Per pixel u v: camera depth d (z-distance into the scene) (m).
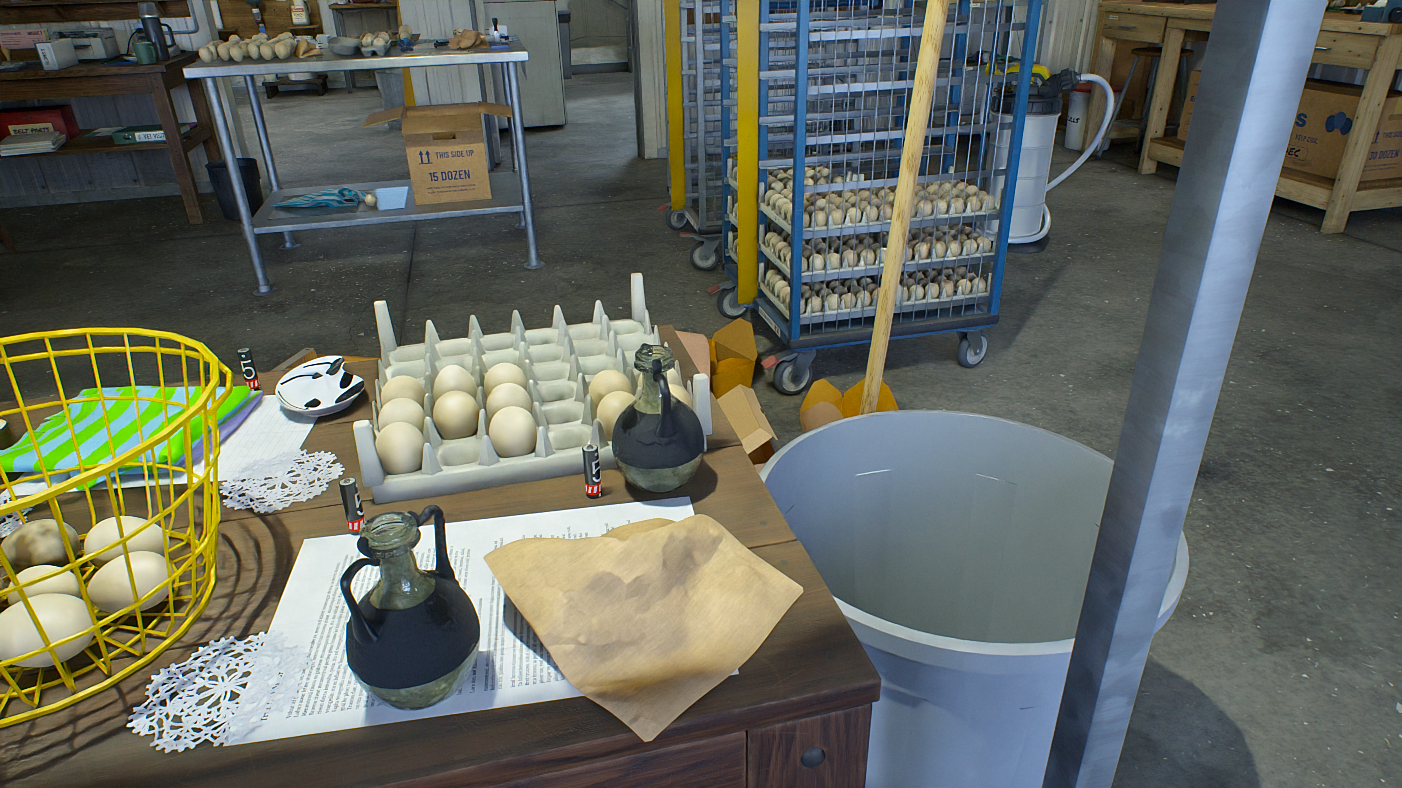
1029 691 0.888
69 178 4.867
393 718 0.559
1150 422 0.531
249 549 0.723
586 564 0.590
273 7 8.501
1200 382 0.511
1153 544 0.563
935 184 2.668
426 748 0.538
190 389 0.922
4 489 0.815
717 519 0.746
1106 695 0.620
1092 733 0.636
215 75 3.099
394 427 0.777
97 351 0.726
